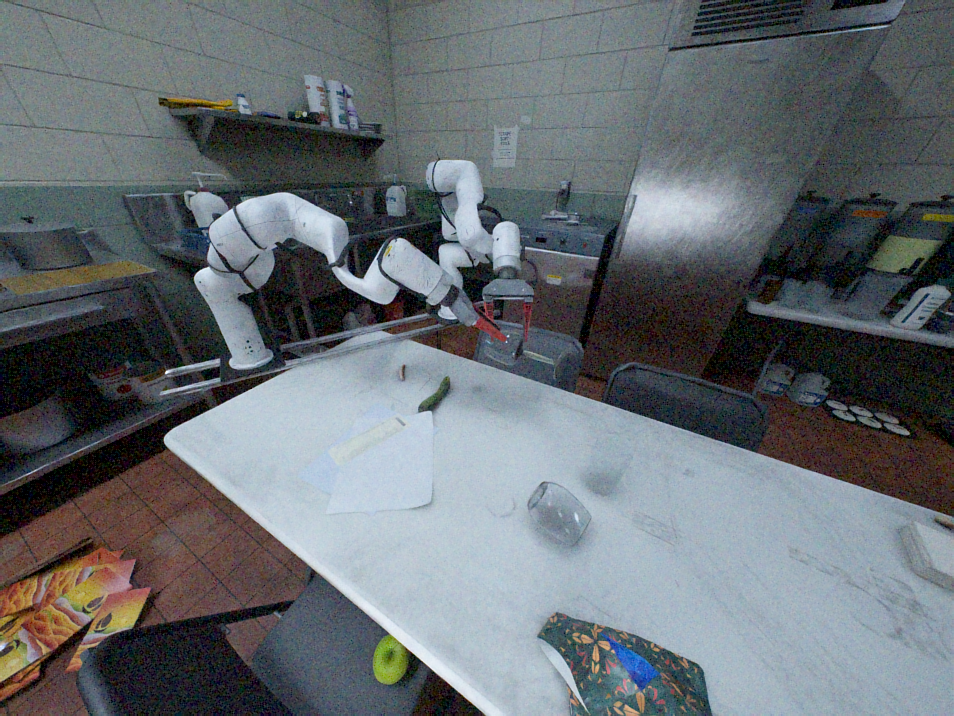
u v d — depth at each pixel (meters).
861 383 2.229
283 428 0.821
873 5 1.140
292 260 1.856
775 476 0.741
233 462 0.725
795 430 1.955
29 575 1.163
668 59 1.432
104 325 1.733
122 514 1.365
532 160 2.609
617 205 2.458
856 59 1.201
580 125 2.347
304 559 0.563
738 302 1.705
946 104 1.599
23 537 1.276
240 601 1.109
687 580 0.545
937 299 1.425
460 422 0.861
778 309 1.686
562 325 2.276
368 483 0.686
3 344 1.095
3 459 1.308
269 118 1.873
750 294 1.889
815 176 1.905
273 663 0.658
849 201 1.745
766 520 0.645
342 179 2.724
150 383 1.567
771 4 1.240
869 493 0.711
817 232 2.003
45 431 1.340
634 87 2.114
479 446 0.789
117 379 1.602
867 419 2.026
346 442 0.784
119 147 1.601
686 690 0.425
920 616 0.514
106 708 0.375
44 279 1.231
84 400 1.630
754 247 1.573
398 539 0.587
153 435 1.753
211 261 0.803
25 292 1.112
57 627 0.990
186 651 0.512
